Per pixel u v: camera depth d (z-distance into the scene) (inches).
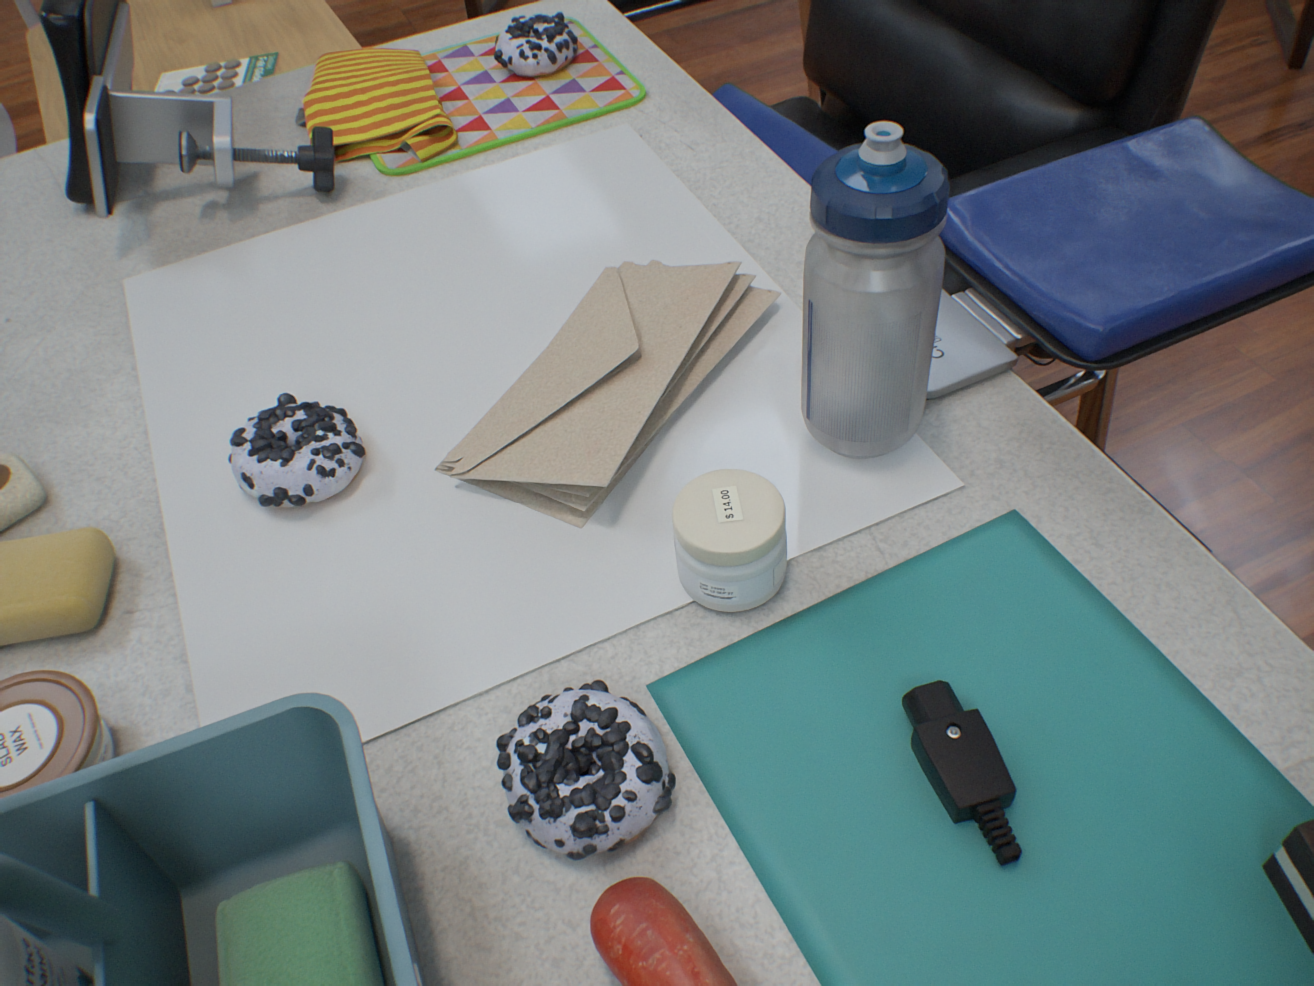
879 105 48.75
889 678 20.91
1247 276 25.69
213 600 23.62
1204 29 37.31
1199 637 21.02
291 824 19.00
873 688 20.79
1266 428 63.90
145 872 17.66
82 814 16.94
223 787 17.76
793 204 32.48
